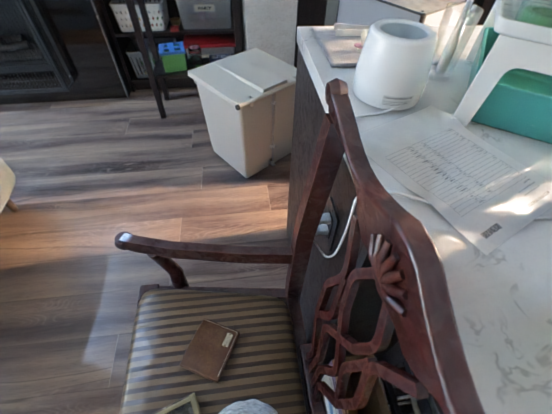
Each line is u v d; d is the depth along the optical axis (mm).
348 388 1086
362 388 390
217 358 667
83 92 2209
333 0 1470
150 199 1643
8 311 1227
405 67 523
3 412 1007
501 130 565
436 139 539
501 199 448
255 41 1794
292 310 814
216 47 2194
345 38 804
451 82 680
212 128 1736
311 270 976
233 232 1521
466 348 311
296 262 708
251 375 664
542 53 442
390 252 306
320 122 704
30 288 1295
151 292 798
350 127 432
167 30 2086
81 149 1891
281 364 685
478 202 439
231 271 1382
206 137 2002
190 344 681
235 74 1500
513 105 523
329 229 681
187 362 660
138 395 636
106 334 1185
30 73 2055
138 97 2296
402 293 278
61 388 1060
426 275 259
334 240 673
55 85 2141
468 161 503
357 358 922
